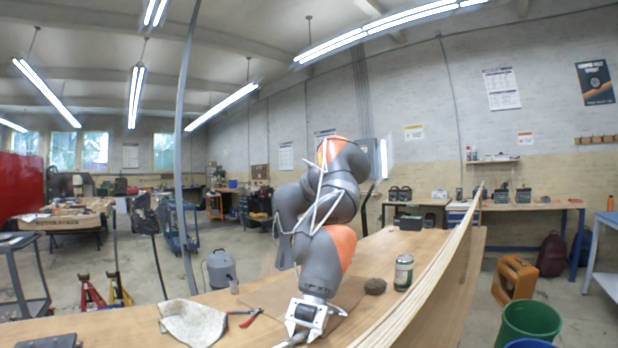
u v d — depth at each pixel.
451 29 2.587
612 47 0.860
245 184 6.815
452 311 0.423
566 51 1.325
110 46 2.617
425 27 2.906
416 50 3.090
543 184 1.769
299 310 0.448
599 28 0.923
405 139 3.355
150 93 5.301
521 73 1.900
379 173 3.708
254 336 0.456
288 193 1.098
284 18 3.073
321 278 0.490
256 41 3.698
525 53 1.792
